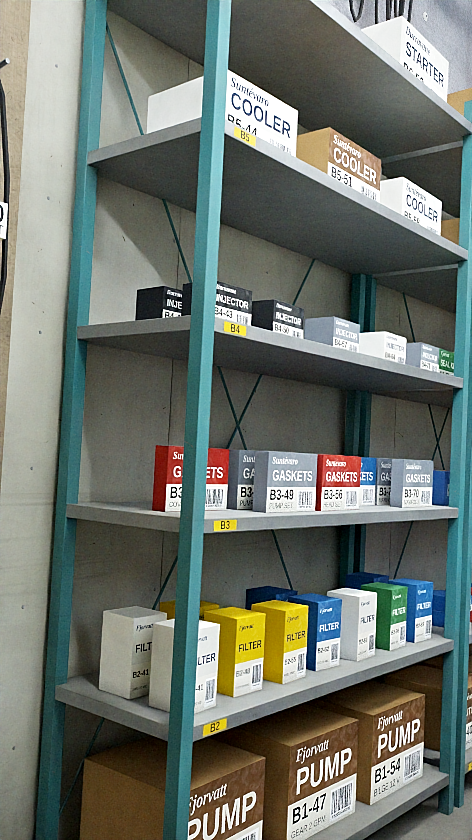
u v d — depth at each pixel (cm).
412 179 296.0
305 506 194.6
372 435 293.3
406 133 255.1
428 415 327.4
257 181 188.8
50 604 180.7
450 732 244.1
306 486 194.8
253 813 181.5
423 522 324.7
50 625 180.1
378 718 221.6
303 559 260.3
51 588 180.8
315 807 200.4
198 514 156.2
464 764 251.3
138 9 191.5
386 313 300.4
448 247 240.4
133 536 202.9
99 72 186.1
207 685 166.7
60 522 180.4
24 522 177.8
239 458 188.2
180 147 170.3
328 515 191.7
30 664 179.4
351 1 261.0
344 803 210.1
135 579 203.6
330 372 223.8
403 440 311.3
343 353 196.2
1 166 168.0
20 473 176.9
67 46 185.9
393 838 226.2
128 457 201.4
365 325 281.6
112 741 198.2
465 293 250.7
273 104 184.4
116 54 192.7
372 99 232.5
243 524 167.1
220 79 160.1
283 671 187.9
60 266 184.8
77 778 186.5
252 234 234.1
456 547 246.8
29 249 178.2
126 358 200.6
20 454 176.9
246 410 237.2
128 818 169.5
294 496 191.0
